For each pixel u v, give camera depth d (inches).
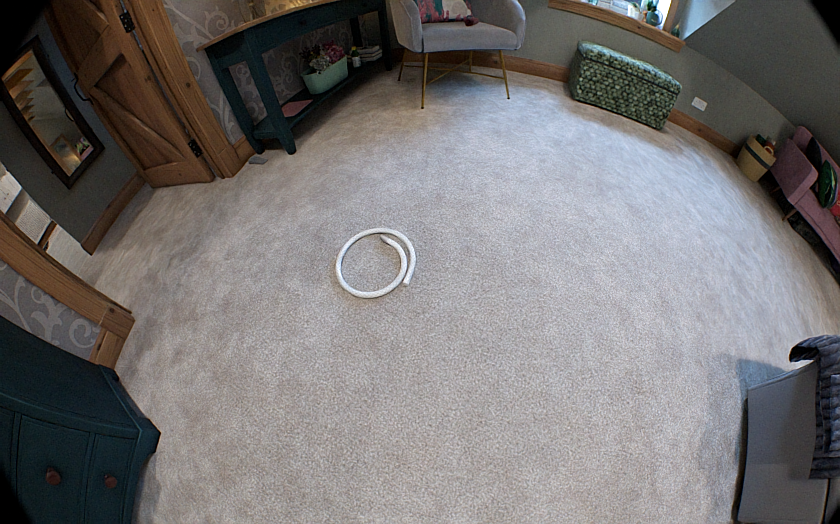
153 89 22.86
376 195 37.58
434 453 20.78
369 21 63.73
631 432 19.74
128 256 35.58
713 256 30.26
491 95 56.42
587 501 16.83
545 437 20.82
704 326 24.46
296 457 20.29
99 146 31.69
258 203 38.77
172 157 37.47
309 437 21.43
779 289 25.31
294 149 45.37
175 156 37.22
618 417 20.81
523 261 30.87
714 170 44.96
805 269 26.72
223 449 19.86
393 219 34.95
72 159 24.55
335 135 48.12
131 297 30.11
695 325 24.74
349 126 49.75
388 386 24.16
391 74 67.67
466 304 28.34
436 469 19.99
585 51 45.02
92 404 12.35
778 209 39.13
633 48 46.40
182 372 24.08
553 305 27.78
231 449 19.99
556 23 50.56
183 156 37.63
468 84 60.67
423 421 22.37
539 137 45.56
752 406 15.40
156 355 24.97
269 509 17.06
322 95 48.27
